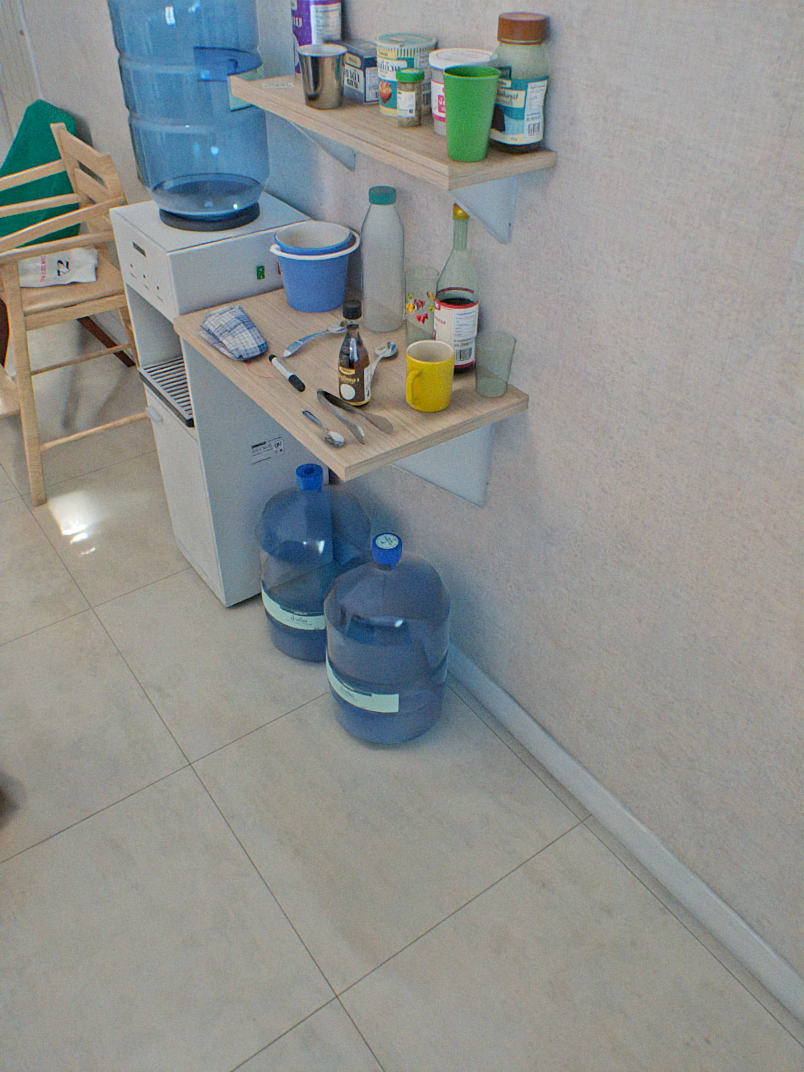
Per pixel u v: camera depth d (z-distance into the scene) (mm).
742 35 975
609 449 1396
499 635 1892
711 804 1512
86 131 2895
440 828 1799
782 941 1490
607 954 1602
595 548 1516
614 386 1336
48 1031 1491
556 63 1202
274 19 1733
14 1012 1514
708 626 1359
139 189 2689
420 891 1693
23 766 1906
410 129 1341
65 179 2835
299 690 2081
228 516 2106
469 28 1311
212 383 1883
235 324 1607
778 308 1062
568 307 1355
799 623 1211
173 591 2343
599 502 1463
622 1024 1509
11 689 2074
